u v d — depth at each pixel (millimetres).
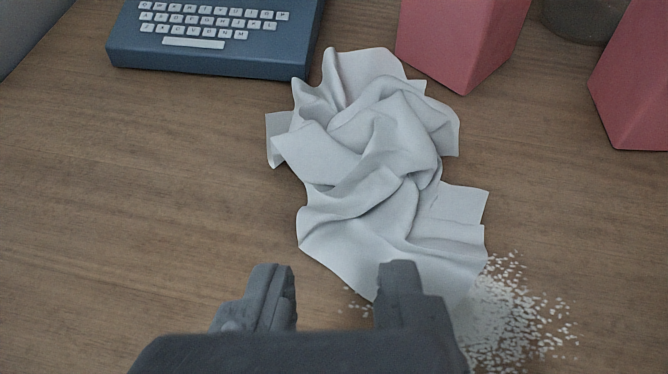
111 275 302
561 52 441
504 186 348
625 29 354
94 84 407
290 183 347
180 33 400
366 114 296
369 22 463
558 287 301
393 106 300
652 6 322
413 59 415
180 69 407
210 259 310
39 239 317
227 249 314
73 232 320
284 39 398
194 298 294
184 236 320
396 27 459
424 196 333
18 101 394
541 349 277
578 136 379
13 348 273
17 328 280
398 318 108
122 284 299
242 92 403
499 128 382
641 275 307
